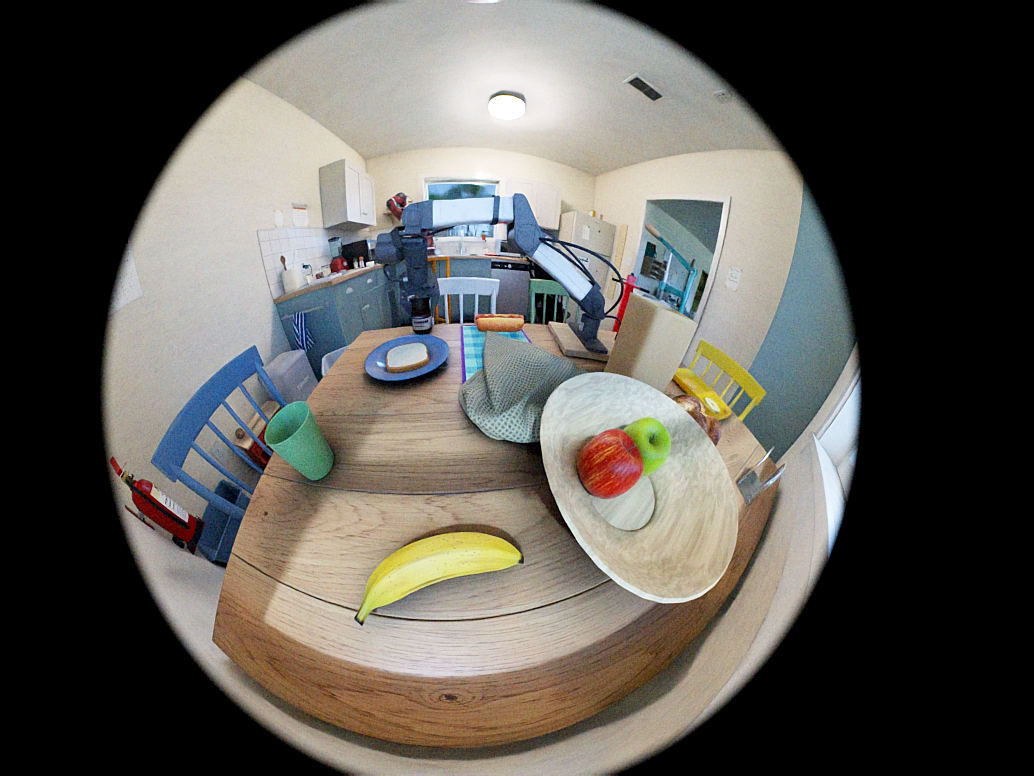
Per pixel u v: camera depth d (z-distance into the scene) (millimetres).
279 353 981
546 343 533
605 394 264
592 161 1444
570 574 140
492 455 256
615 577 78
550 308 2050
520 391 334
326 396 331
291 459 157
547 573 144
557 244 2432
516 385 342
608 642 77
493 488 220
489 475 233
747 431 247
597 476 171
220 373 218
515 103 670
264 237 602
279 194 563
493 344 469
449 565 129
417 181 1858
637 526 160
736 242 463
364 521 174
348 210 1201
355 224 1492
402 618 106
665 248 2360
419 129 1091
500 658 82
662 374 286
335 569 125
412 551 135
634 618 87
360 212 1425
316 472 191
